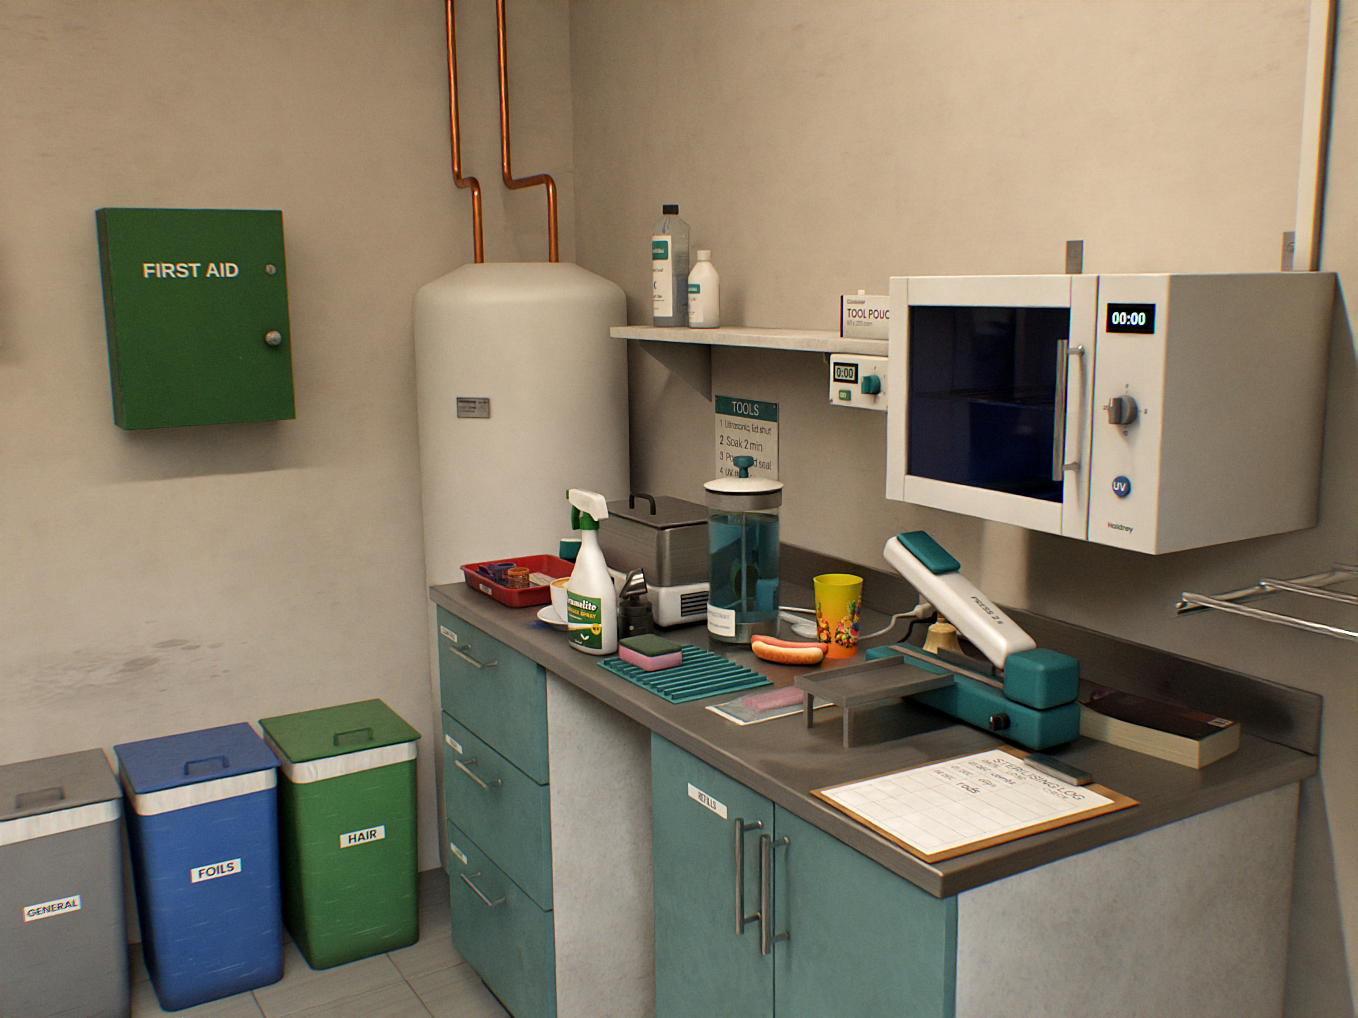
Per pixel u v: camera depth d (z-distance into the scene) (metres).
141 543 2.924
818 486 2.557
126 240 2.680
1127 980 1.551
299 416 3.064
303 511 3.101
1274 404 1.567
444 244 3.183
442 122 3.137
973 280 1.699
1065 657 1.696
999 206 2.064
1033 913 1.446
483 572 2.629
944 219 2.175
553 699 2.281
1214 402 1.509
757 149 2.619
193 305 2.765
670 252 2.698
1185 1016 1.621
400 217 3.118
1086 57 1.887
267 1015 2.738
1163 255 1.807
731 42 2.660
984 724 1.758
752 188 2.648
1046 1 1.940
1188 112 1.749
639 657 2.042
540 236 3.310
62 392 2.797
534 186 3.282
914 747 1.720
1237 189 1.698
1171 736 1.652
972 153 2.104
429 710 3.343
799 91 2.481
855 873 1.508
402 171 3.104
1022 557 2.099
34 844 2.550
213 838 2.731
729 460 2.820
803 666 2.084
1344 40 1.554
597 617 2.142
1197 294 1.466
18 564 2.801
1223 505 1.545
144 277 2.708
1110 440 1.531
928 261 2.219
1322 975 1.707
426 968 2.917
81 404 2.819
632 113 3.039
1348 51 1.551
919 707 1.879
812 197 2.480
